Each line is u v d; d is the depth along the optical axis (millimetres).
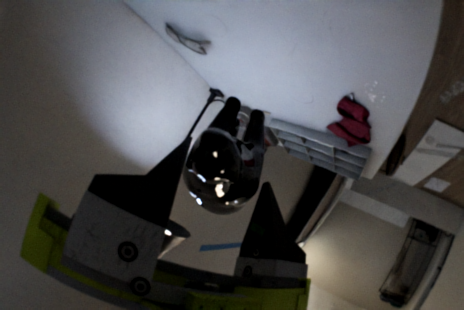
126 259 53
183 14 306
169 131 601
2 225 168
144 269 56
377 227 3179
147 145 552
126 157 504
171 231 422
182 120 627
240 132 900
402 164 1506
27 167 253
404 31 129
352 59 229
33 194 274
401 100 229
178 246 813
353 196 3635
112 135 449
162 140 590
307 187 2397
